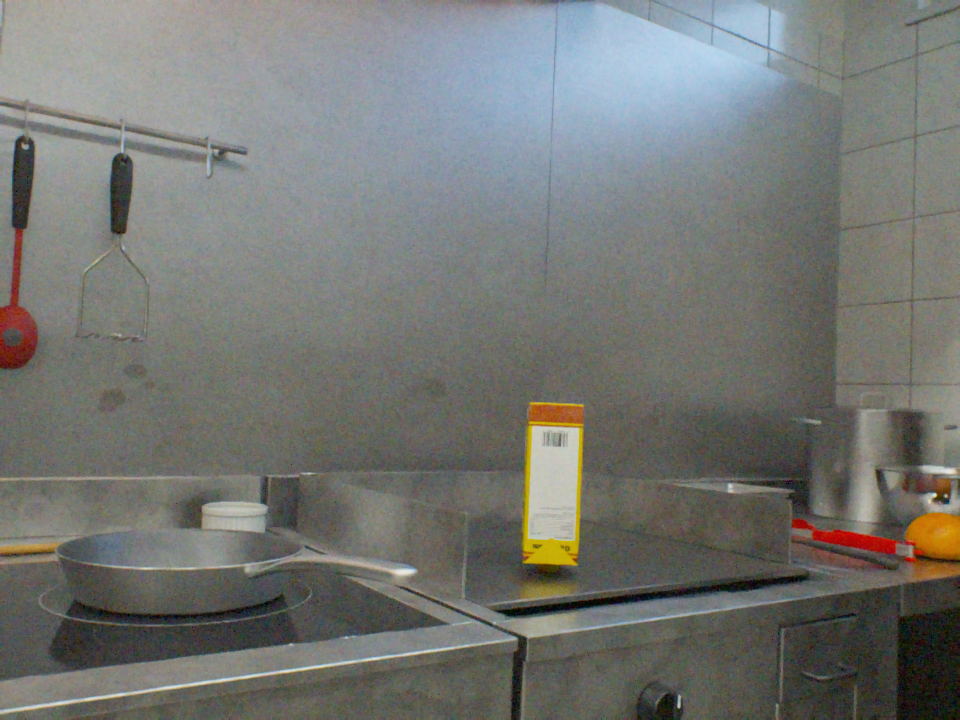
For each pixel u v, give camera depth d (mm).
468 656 734
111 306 1237
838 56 2237
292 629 758
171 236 1286
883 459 1745
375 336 1472
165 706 598
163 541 974
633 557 1212
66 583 896
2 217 1162
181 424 1289
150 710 593
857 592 1048
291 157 1393
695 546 1338
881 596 1077
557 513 1052
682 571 1121
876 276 2129
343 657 682
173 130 1290
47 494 1168
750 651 943
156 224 1274
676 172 1890
